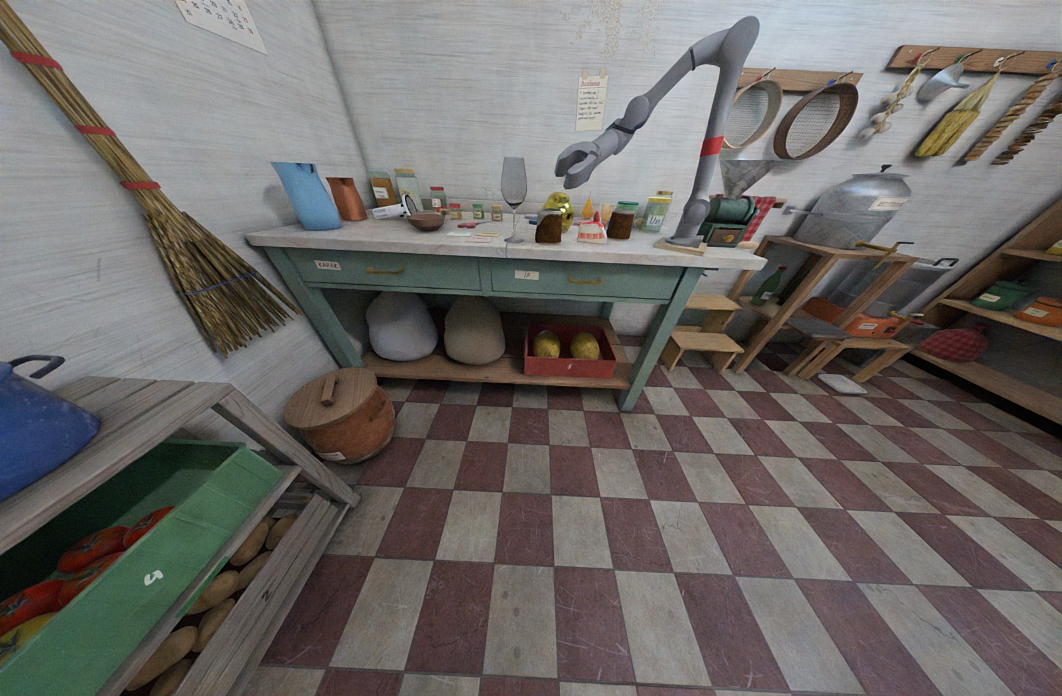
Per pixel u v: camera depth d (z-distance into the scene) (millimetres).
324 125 961
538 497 871
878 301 1238
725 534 801
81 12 448
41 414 316
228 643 490
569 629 619
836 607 671
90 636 331
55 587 389
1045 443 1151
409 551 733
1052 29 871
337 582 672
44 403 323
